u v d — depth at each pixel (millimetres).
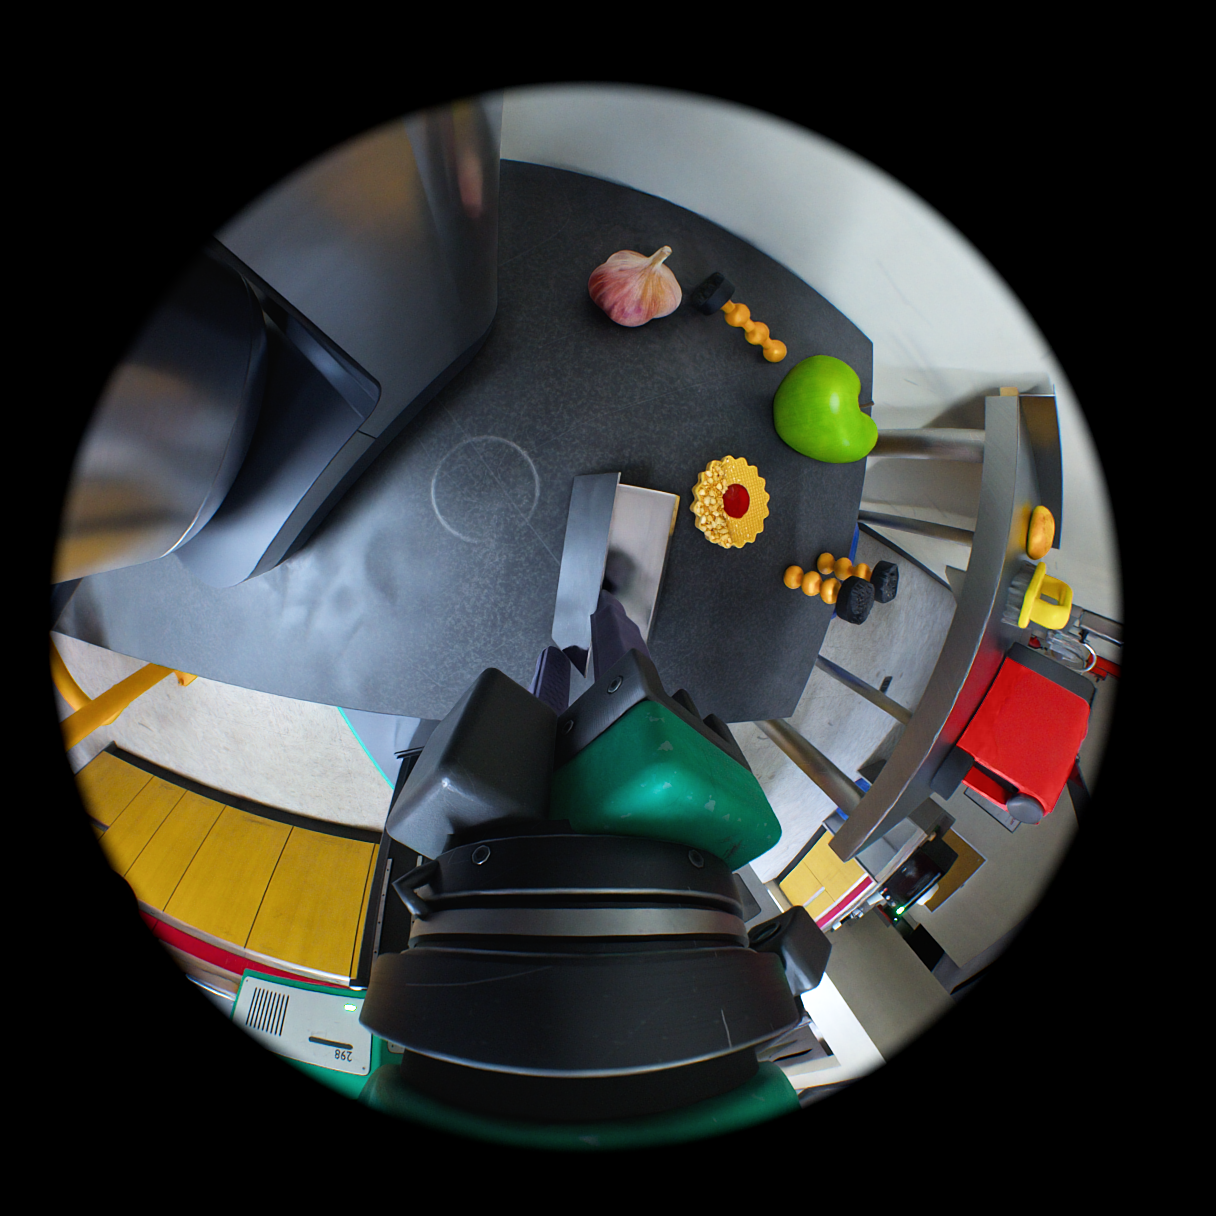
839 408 135
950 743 262
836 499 238
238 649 163
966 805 2016
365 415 107
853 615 184
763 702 293
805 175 62
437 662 206
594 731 62
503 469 178
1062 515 172
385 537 173
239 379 58
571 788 53
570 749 65
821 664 897
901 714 601
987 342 94
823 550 252
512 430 171
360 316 55
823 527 244
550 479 186
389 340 76
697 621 242
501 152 83
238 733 875
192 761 828
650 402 182
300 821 1040
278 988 122
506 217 112
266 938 470
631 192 114
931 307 109
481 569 194
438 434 161
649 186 113
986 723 250
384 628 190
